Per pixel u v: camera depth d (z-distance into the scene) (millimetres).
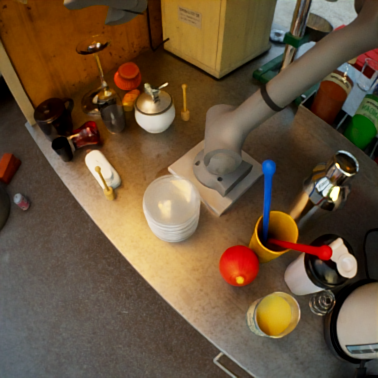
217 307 453
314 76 323
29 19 441
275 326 394
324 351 404
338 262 335
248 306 454
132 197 556
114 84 731
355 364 382
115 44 701
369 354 312
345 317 381
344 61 292
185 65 776
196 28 647
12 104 1886
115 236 514
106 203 548
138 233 519
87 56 657
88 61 672
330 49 286
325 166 383
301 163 609
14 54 474
